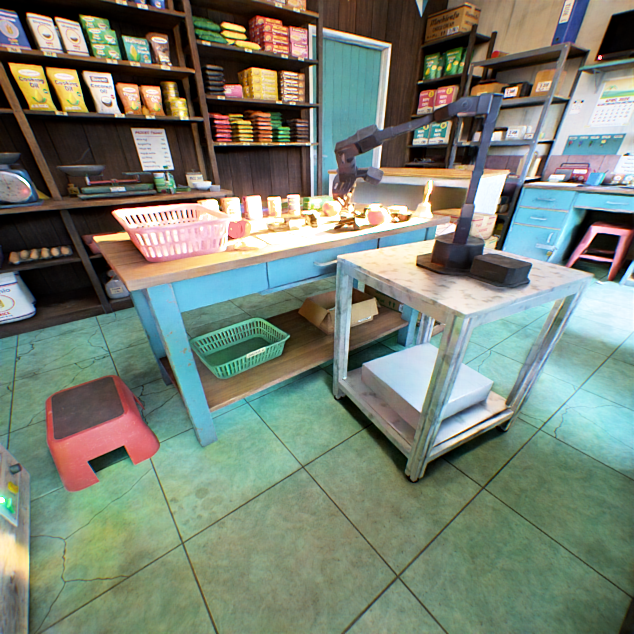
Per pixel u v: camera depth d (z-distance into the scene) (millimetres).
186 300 856
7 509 782
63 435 952
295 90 2358
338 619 717
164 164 2299
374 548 846
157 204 2394
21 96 1760
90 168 1764
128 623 717
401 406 1062
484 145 727
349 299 1070
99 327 1955
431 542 857
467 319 647
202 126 2335
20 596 692
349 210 1416
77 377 1515
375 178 892
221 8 2043
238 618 722
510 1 2713
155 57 1878
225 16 2123
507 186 3231
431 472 1042
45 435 1203
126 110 1960
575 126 2674
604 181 2656
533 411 1277
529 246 2812
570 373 1489
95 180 2114
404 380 1117
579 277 805
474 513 922
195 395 1011
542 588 762
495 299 695
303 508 942
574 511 923
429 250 1042
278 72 2272
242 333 1458
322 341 1463
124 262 830
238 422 1248
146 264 813
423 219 1291
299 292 2398
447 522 901
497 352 1652
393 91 3163
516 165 3105
